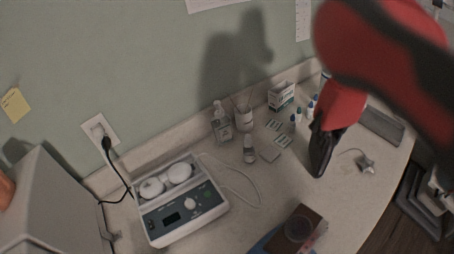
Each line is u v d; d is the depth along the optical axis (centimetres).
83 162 45.4
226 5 45.4
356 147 51.8
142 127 52.2
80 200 38.3
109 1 29.4
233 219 44.0
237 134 64.8
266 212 43.9
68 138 39.4
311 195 44.6
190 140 63.0
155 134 56.2
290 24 62.0
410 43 6.3
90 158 46.4
